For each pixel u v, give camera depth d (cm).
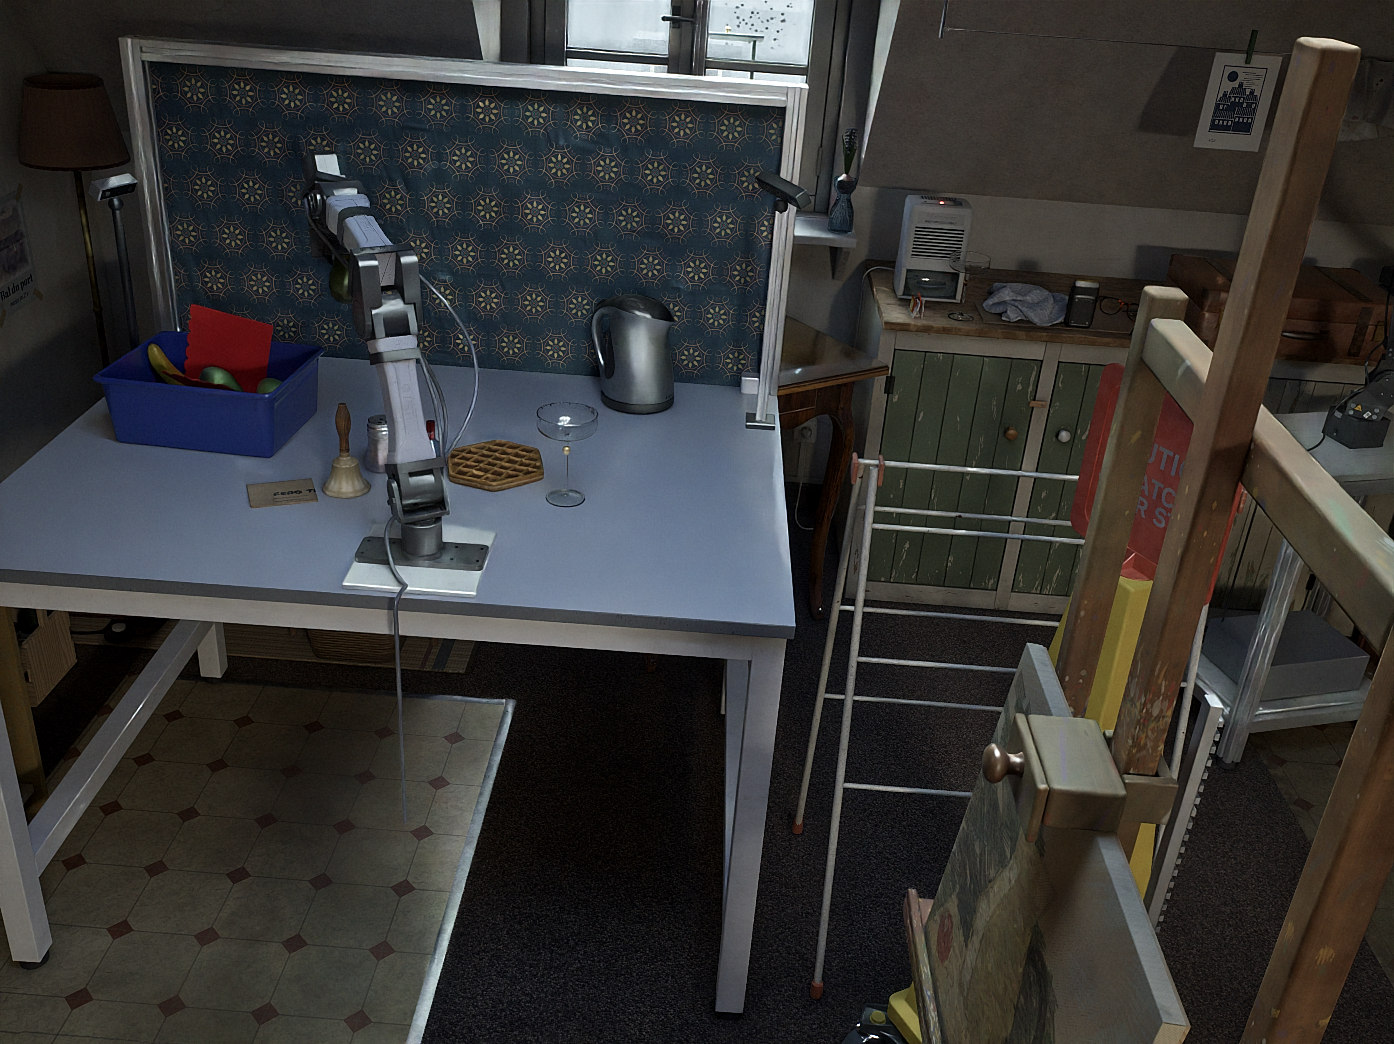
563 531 214.4
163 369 244.5
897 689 329.5
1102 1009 92.8
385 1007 228.8
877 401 342.0
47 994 226.6
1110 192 367.8
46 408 366.7
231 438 230.2
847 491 381.9
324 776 284.1
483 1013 229.2
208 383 232.4
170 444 232.5
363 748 293.8
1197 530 90.5
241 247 269.1
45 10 330.8
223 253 269.8
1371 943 258.9
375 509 217.1
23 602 195.9
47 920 232.0
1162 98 330.1
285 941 241.0
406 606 192.9
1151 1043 84.5
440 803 278.6
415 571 197.5
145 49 248.8
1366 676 349.3
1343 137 296.9
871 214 377.5
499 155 258.8
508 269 269.3
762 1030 229.8
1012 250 380.5
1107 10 303.6
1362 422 284.7
